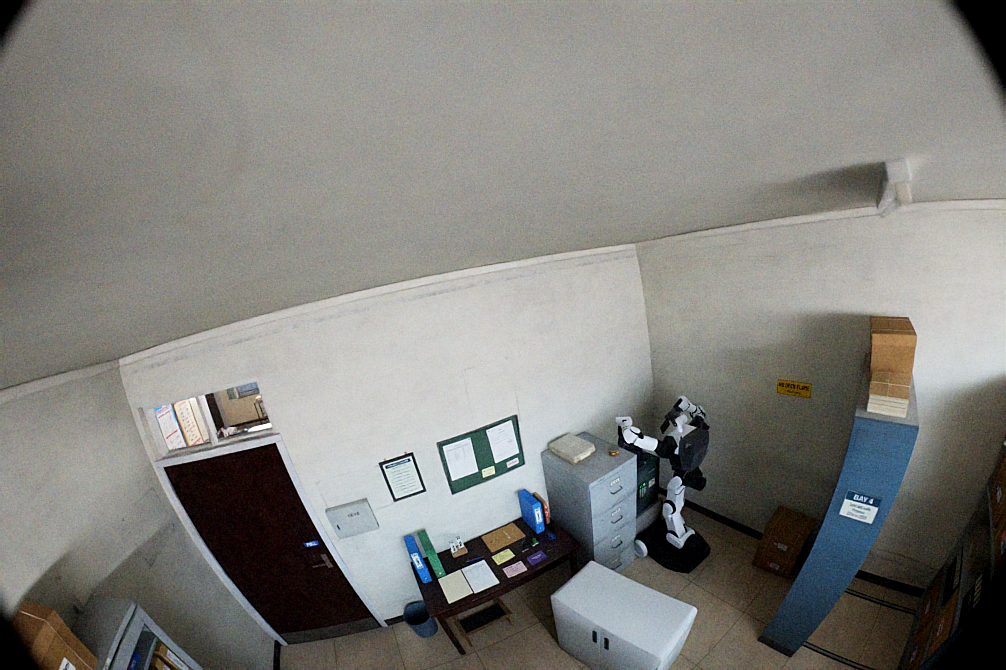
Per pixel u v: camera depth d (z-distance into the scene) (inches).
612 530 81.83
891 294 34.66
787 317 65.06
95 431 32.11
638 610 47.00
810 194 25.11
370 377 77.30
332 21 3.23
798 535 52.35
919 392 27.27
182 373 56.39
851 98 4.41
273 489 66.45
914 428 17.10
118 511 30.30
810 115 6.72
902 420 20.27
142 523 36.65
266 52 3.27
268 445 66.43
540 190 17.99
